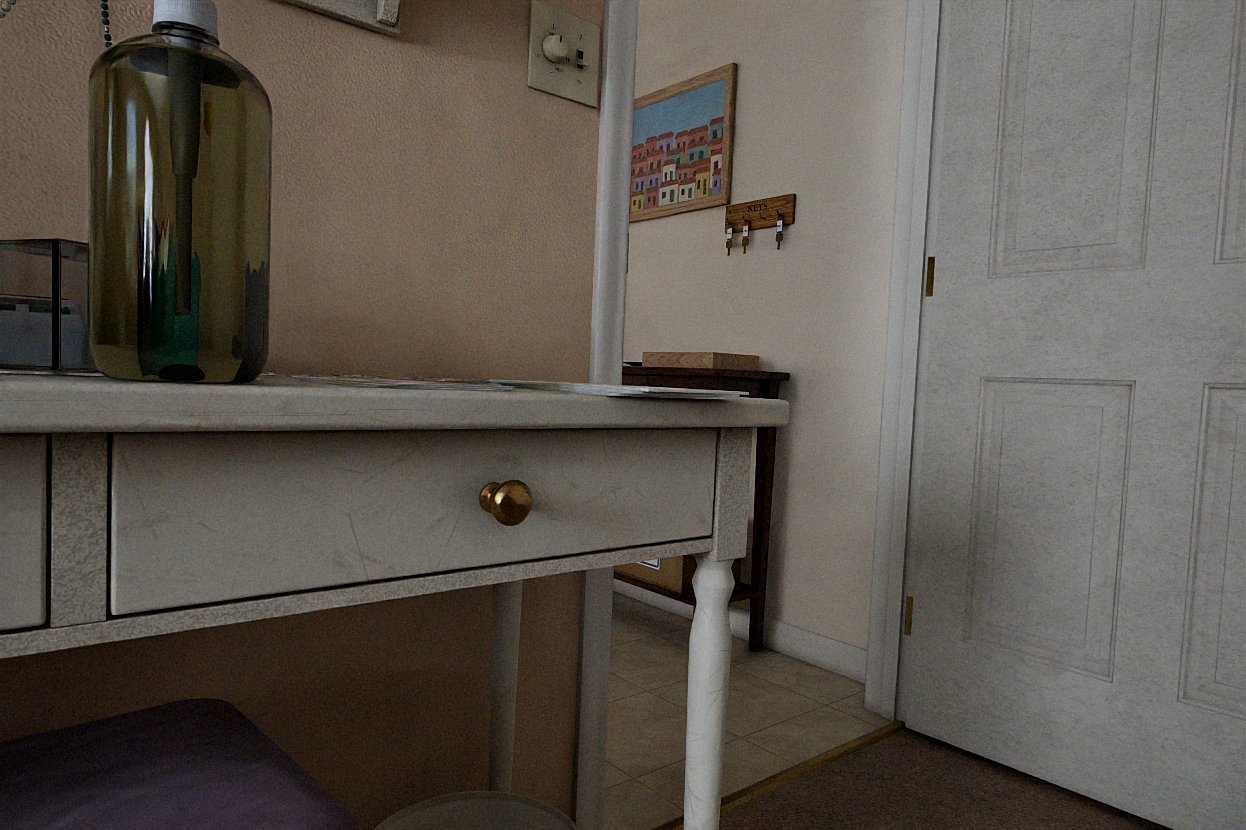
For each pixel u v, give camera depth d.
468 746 1.067
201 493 0.444
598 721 1.200
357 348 0.933
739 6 2.408
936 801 1.487
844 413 2.124
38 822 0.481
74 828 0.477
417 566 0.531
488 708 1.083
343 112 0.904
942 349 1.709
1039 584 1.566
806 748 1.680
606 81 1.122
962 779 1.576
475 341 1.031
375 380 0.582
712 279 2.496
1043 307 1.557
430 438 0.531
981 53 1.645
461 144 1.000
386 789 0.995
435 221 0.984
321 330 0.905
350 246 0.919
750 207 2.356
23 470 0.393
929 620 1.734
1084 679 1.506
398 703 0.998
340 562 0.498
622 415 0.587
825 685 2.040
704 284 2.522
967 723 1.672
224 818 0.497
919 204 1.785
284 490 0.473
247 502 0.460
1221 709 1.353
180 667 0.836
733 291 2.428
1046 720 1.556
